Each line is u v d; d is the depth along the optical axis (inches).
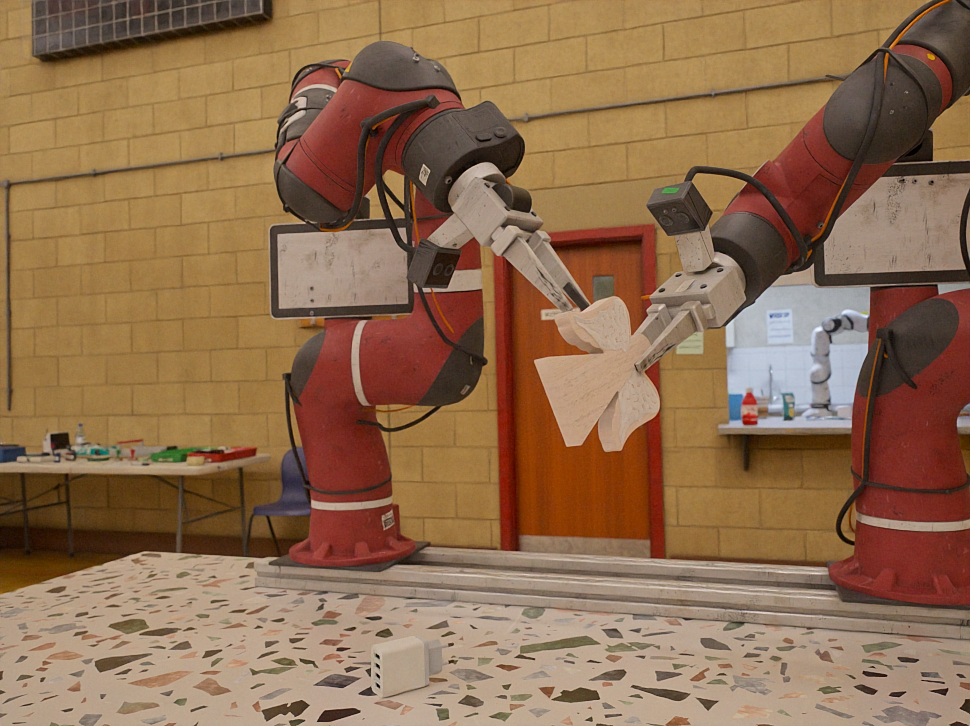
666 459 175.70
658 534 175.11
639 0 179.15
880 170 27.78
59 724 30.30
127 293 221.54
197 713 30.95
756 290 28.67
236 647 38.59
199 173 214.84
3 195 235.96
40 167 231.80
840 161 27.46
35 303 231.59
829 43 166.81
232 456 185.55
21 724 30.40
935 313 36.36
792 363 268.17
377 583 47.53
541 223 27.86
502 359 186.78
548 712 30.20
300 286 51.19
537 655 36.40
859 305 262.38
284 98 207.05
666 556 175.37
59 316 228.79
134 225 221.15
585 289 185.50
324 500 49.28
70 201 228.22
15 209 234.48
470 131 27.28
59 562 211.41
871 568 39.88
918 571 38.24
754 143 171.10
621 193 179.67
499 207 26.04
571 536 185.59
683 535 174.31
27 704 32.32
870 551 40.01
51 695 33.19
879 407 38.38
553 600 43.66
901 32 28.18
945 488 38.24
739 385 273.29
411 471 194.40
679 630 39.46
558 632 39.60
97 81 225.89
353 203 29.46
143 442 219.08
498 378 187.01
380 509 49.91
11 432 233.58
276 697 32.31
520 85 187.43
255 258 209.00
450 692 32.36
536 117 185.47
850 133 26.68
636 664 34.97
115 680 34.68
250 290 209.30
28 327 232.27
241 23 210.14
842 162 27.45
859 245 40.29
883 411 38.29
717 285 26.92
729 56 172.98
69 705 32.09
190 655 37.62
